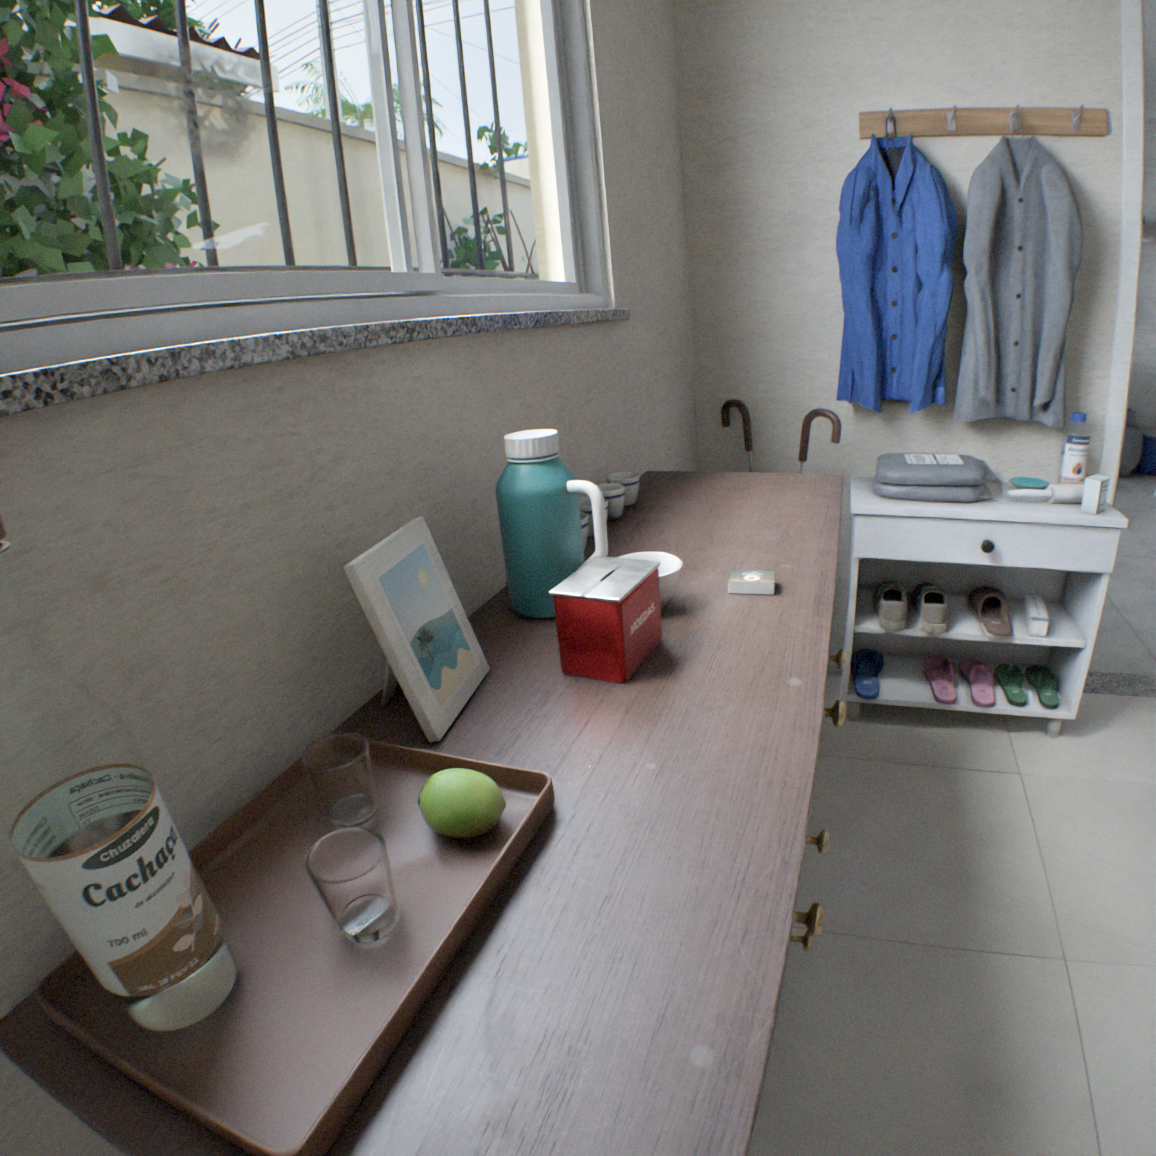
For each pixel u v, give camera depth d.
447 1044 0.315
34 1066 0.288
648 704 0.611
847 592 2.043
